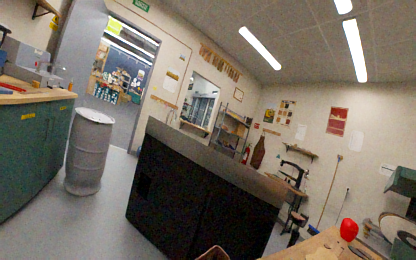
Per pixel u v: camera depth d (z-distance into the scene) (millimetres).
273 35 2214
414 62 1223
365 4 1017
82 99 2228
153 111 2883
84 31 1638
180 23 2866
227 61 3518
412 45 1110
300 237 2243
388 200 1347
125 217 1351
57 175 1272
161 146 1254
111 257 913
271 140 3460
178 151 1186
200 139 3479
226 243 1088
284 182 2660
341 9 1136
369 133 1693
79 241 864
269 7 1758
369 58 1458
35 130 760
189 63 3085
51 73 1094
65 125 1240
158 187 1231
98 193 1438
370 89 1773
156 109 2905
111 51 11113
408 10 936
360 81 1916
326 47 1811
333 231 709
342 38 1505
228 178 1042
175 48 2900
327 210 1996
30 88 756
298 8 1538
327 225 1921
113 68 11396
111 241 1034
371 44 1291
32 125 719
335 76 2234
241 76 3783
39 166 871
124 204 1510
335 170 2013
